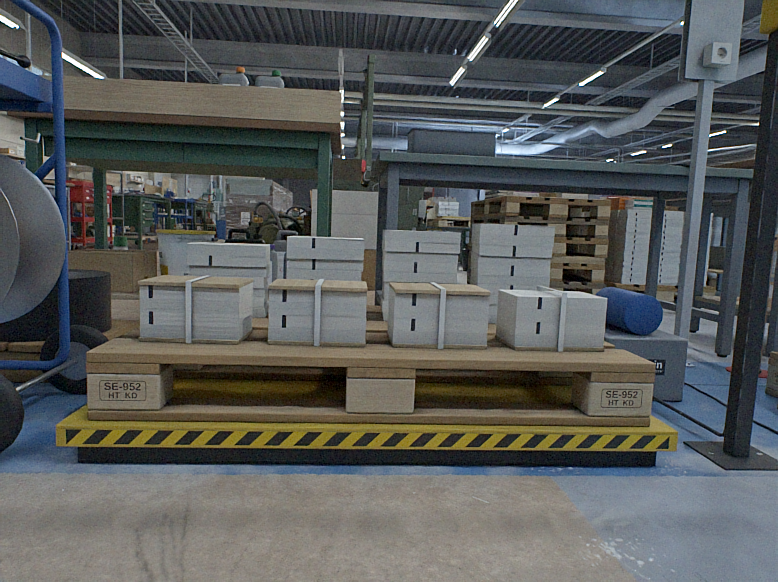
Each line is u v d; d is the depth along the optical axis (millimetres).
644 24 10268
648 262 3075
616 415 1247
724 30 2108
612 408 1244
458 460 1232
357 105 19466
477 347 1314
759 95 15545
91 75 8987
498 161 2258
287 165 2297
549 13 10123
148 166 2493
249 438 1166
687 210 2212
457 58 14758
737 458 1317
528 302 1311
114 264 2318
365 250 4482
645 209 4362
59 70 1444
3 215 1227
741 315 1309
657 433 1231
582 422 1242
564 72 15109
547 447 1216
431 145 2262
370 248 4493
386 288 1659
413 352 1257
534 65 14950
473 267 1752
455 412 1238
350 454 1213
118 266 2320
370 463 1218
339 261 1638
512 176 2314
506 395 1458
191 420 1179
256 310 1636
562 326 1320
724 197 2919
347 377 1194
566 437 1217
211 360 1167
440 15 10169
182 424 1164
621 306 1792
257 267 1627
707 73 2122
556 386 1562
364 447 1187
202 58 14407
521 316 1312
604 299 1334
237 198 9900
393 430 1187
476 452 1233
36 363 1525
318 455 1208
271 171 2508
